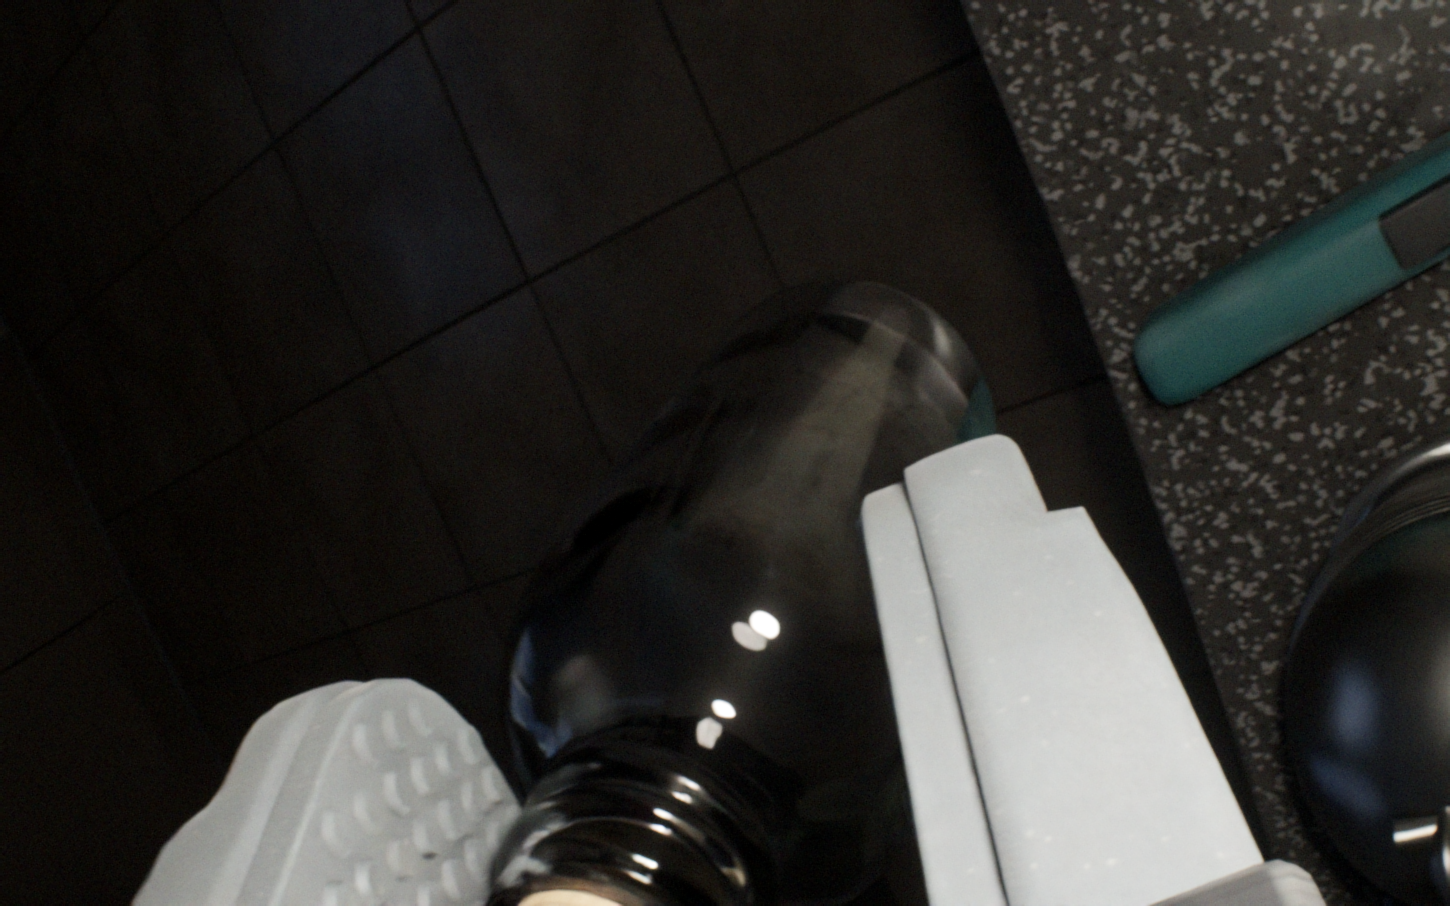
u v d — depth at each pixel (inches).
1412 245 10.46
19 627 80.43
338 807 3.04
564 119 58.20
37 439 87.27
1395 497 11.11
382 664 78.87
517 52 58.08
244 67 66.66
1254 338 11.64
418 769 3.49
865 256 53.69
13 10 75.11
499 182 61.21
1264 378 12.88
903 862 64.59
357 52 62.53
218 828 2.93
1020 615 2.43
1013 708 2.21
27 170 79.92
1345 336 12.31
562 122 58.31
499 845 3.81
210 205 71.80
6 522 81.42
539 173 59.92
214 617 86.60
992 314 51.95
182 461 81.91
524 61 58.08
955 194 50.85
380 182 64.81
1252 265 11.62
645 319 60.06
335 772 3.08
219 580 84.61
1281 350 12.69
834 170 52.93
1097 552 2.54
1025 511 2.78
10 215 82.73
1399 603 9.88
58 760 80.35
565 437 64.93
